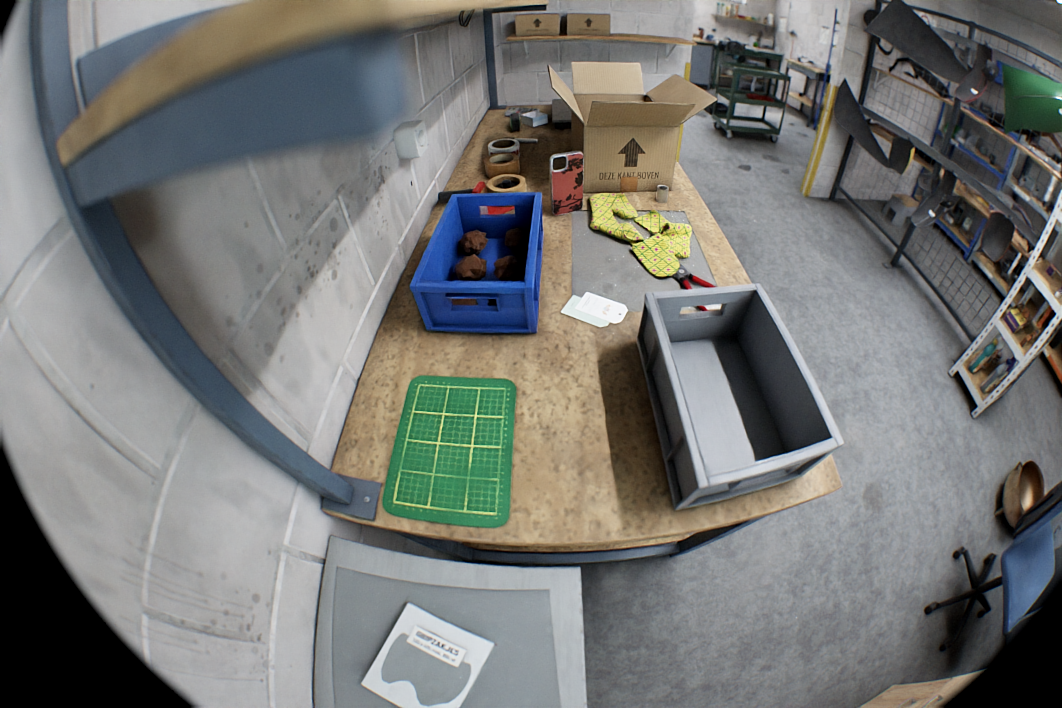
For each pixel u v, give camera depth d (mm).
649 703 442
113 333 125
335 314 504
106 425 92
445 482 412
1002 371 903
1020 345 798
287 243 394
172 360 160
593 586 842
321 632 209
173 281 205
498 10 1463
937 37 1251
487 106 1781
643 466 439
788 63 4882
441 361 583
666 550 825
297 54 68
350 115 79
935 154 1588
